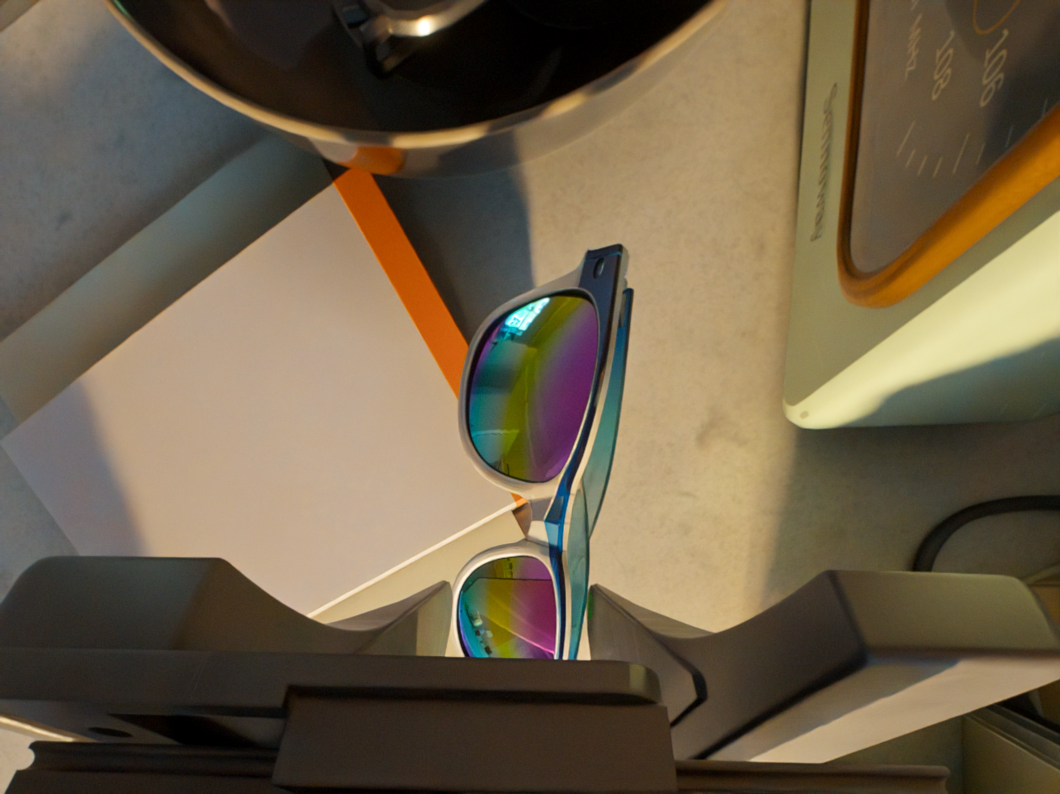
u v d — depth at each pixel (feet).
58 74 0.585
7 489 0.745
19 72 0.588
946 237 0.297
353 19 0.387
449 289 0.610
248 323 0.594
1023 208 0.261
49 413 0.650
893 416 0.499
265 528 0.662
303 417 0.618
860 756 0.716
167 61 0.393
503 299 0.606
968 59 0.284
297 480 0.640
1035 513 0.606
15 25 0.574
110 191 0.617
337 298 0.576
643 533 0.665
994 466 0.597
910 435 0.599
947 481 0.608
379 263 0.562
